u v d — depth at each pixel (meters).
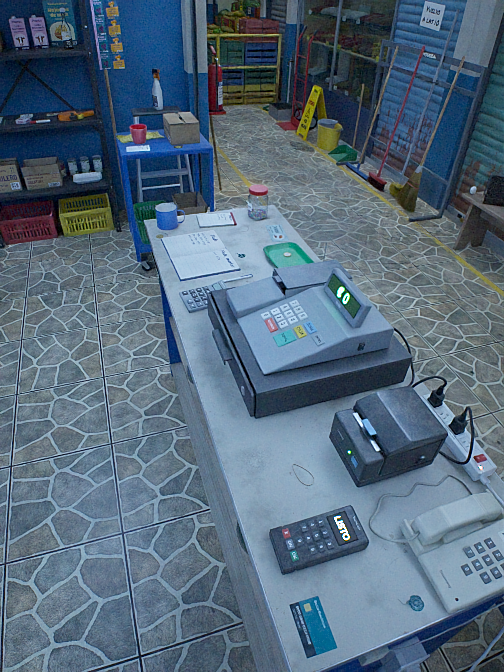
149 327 2.677
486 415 2.222
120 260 3.249
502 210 3.099
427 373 2.443
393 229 3.754
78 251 3.335
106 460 1.967
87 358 2.459
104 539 1.695
